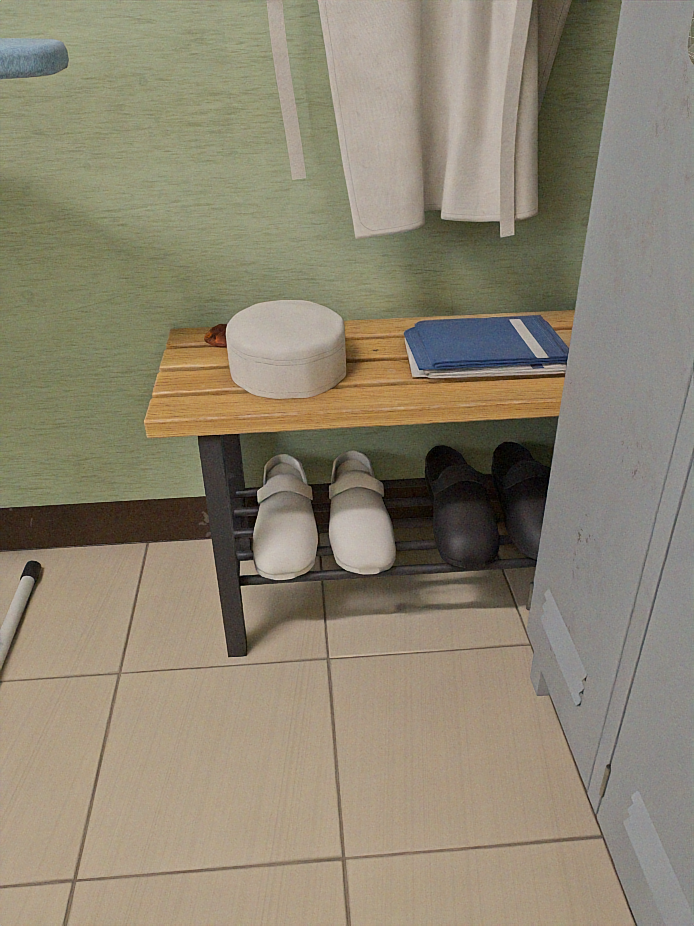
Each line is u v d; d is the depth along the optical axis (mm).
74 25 1040
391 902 925
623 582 785
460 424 1423
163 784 1064
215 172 1154
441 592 1377
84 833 1009
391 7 982
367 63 1019
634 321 726
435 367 1076
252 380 1047
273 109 1113
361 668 1232
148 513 1478
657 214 669
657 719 724
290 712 1163
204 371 1122
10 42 827
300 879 951
